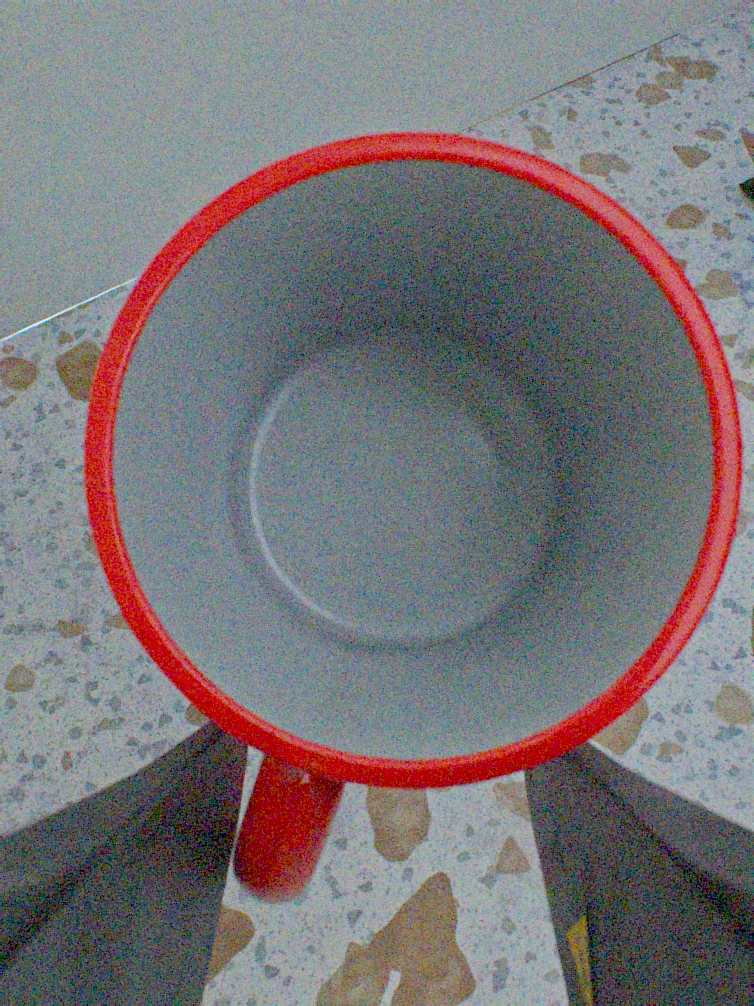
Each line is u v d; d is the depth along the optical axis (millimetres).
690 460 107
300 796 111
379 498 190
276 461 191
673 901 76
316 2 350
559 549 174
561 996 278
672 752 312
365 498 190
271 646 139
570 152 450
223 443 167
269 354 165
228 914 293
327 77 384
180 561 123
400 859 299
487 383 190
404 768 99
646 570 115
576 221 104
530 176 101
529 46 435
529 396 187
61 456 377
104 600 346
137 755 318
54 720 325
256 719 99
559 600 151
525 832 301
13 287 386
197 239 101
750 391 380
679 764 310
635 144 451
